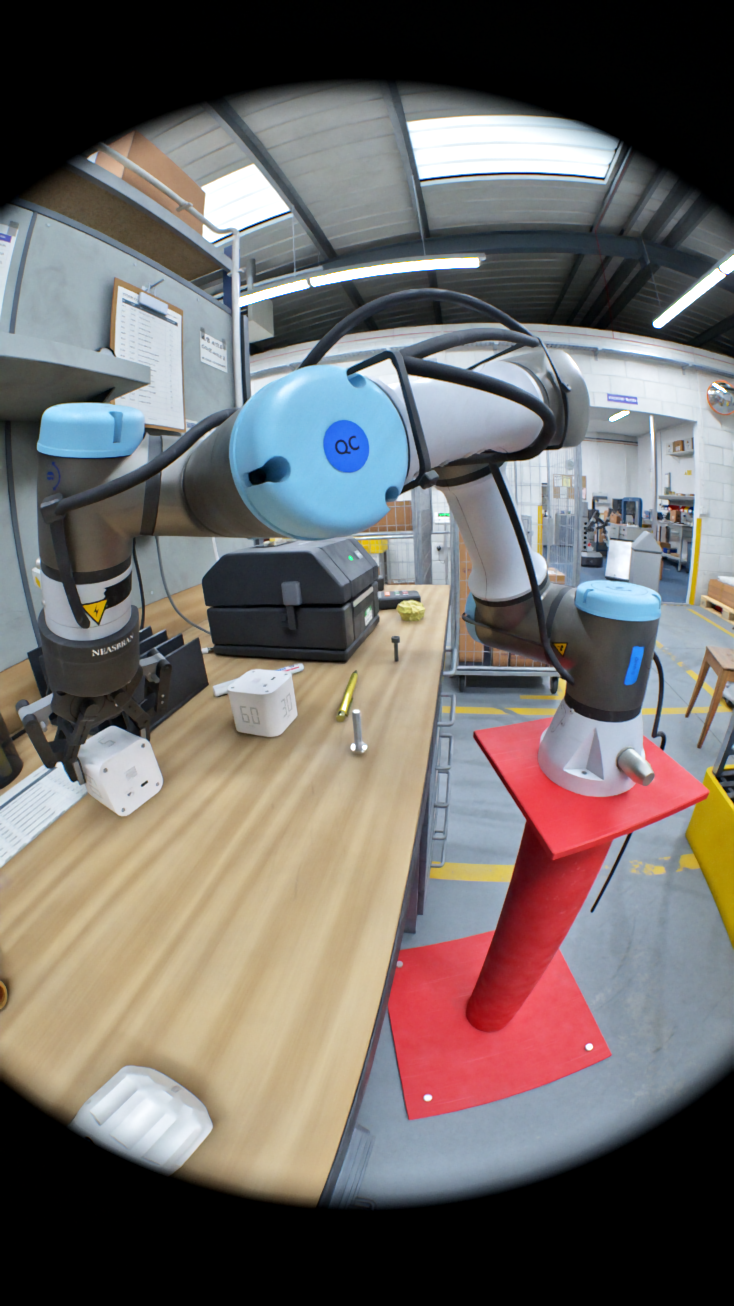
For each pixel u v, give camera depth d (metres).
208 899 0.224
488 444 0.204
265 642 0.633
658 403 3.246
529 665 2.220
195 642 0.529
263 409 0.105
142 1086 0.074
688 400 3.102
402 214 2.702
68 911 0.193
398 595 0.891
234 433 0.117
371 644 0.683
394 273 4.056
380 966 0.178
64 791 0.319
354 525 0.131
